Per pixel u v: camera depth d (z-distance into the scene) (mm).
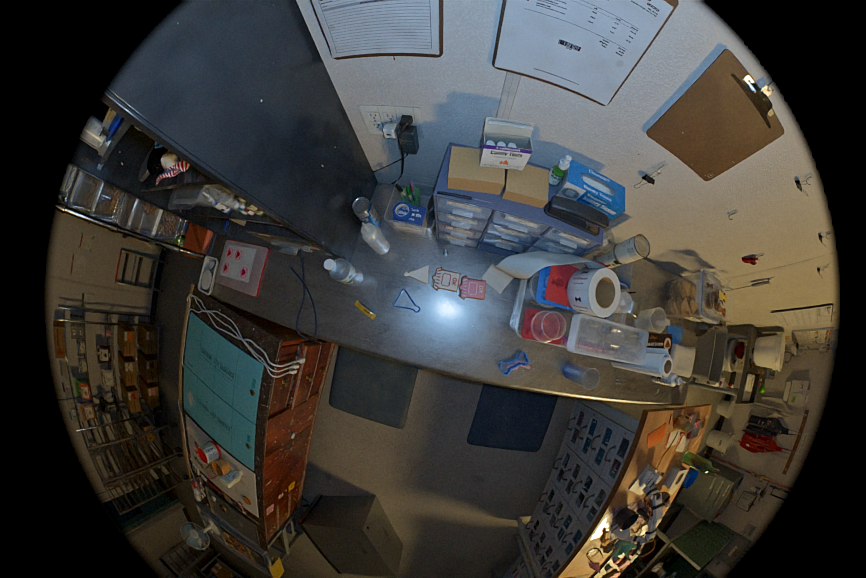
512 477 1593
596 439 1067
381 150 663
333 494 1578
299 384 1058
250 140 251
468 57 294
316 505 1408
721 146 183
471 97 400
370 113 488
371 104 460
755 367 759
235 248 812
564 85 286
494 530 1540
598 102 295
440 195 507
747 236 324
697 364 1183
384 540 1296
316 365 1207
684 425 656
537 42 215
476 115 452
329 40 244
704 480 1125
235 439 780
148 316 1557
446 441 1627
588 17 127
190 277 1745
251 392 797
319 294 807
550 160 533
